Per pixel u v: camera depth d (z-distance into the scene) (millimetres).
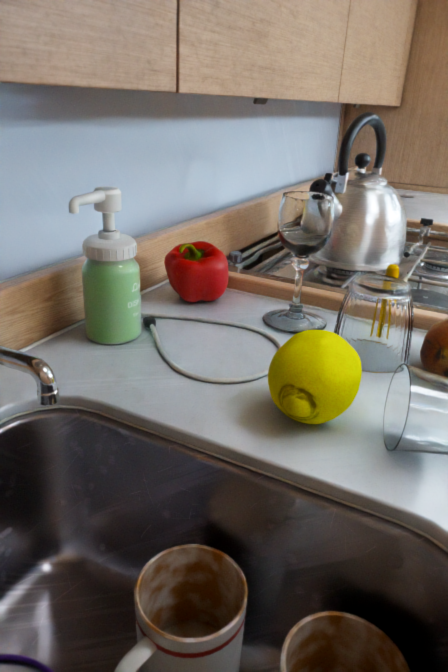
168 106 831
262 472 389
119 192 507
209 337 579
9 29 354
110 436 444
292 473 378
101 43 433
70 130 658
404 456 396
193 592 429
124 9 447
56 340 555
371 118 843
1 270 612
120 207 513
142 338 569
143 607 394
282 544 391
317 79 905
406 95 1583
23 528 469
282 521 385
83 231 722
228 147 1042
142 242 681
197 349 550
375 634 351
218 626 434
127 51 463
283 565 397
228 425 424
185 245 626
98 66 435
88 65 425
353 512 357
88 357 523
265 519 392
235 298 696
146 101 779
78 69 417
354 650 368
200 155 953
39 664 406
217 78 609
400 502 350
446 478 375
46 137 626
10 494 447
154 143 821
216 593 421
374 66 1223
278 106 1215
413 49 1533
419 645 347
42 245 660
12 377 480
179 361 523
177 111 857
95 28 423
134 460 439
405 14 1383
